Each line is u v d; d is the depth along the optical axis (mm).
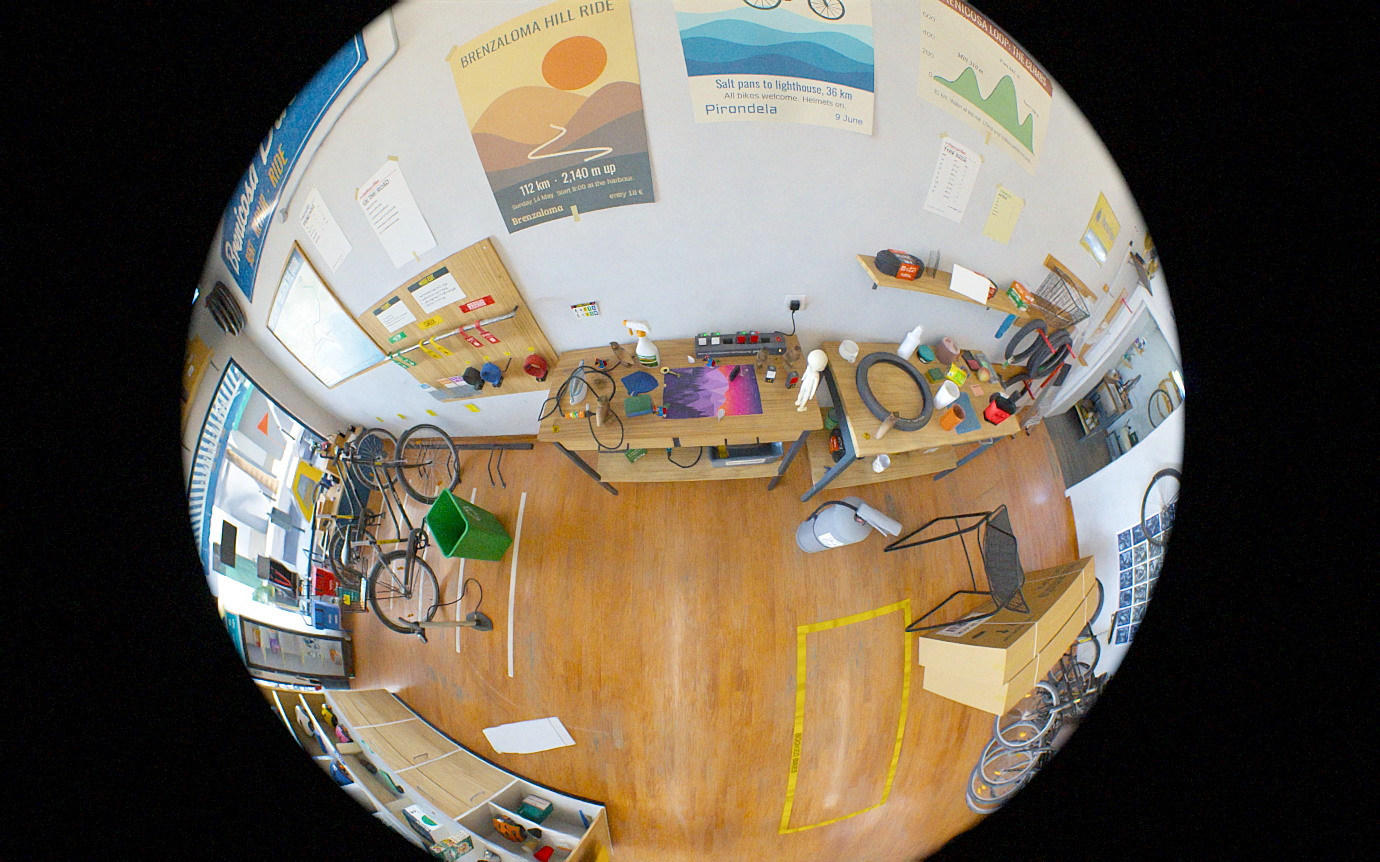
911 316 976
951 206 497
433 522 1310
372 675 831
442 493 1358
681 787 715
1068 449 1197
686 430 954
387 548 1625
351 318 780
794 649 1189
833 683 1022
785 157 535
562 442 1085
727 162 569
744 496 1697
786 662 1154
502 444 2031
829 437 1525
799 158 530
